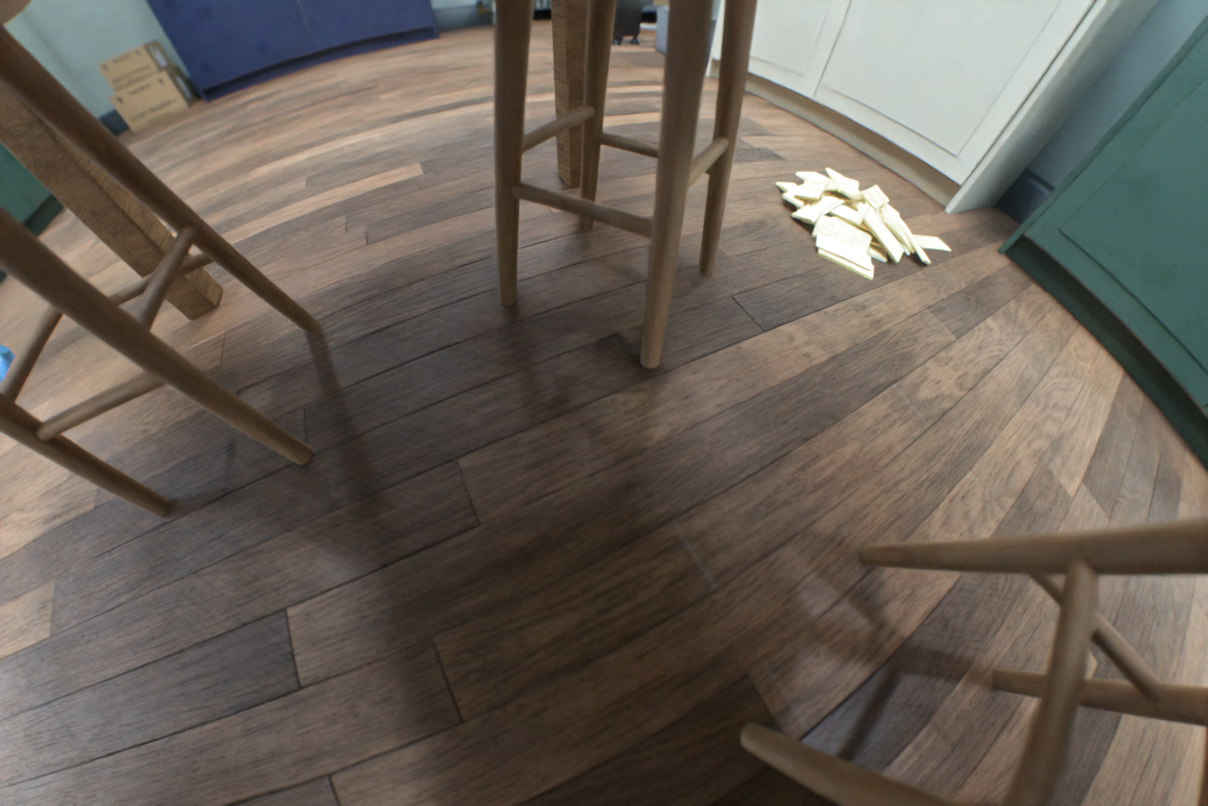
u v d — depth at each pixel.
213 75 1.350
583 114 0.378
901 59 0.680
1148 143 0.336
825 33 0.807
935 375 0.474
